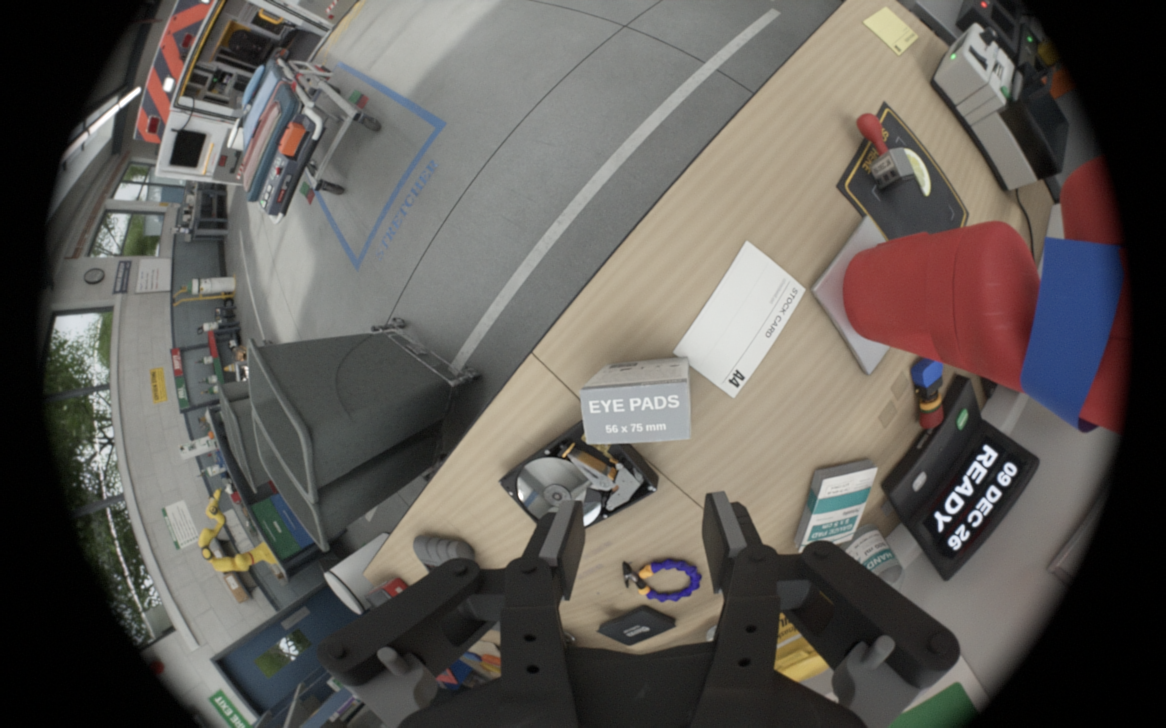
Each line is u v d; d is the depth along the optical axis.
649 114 1.087
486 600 0.066
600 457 0.344
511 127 1.238
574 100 1.155
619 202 1.159
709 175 0.291
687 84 1.026
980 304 0.064
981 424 0.161
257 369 0.687
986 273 0.059
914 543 0.185
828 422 0.278
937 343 0.111
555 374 0.353
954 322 0.090
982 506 0.104
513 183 1.257
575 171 1.188
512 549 0.399
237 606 0.655
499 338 1.333
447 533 0.432
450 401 1.257
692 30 0.968
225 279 2.360
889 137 0.210
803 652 0.147
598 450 0.343
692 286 0.308
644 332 0.325
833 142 0.243
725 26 0.918
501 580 0.072
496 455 0.384
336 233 1.605
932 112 0.168
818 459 0.283
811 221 0.267
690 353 0.312
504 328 1.322
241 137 1.492
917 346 0.140
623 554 0.354
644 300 0.322
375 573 0.554
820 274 0.270
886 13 0.143
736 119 0.274
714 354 0.306
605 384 0.256
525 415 0.367
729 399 0.308
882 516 0.251
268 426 0.667
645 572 0.334
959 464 0.173
